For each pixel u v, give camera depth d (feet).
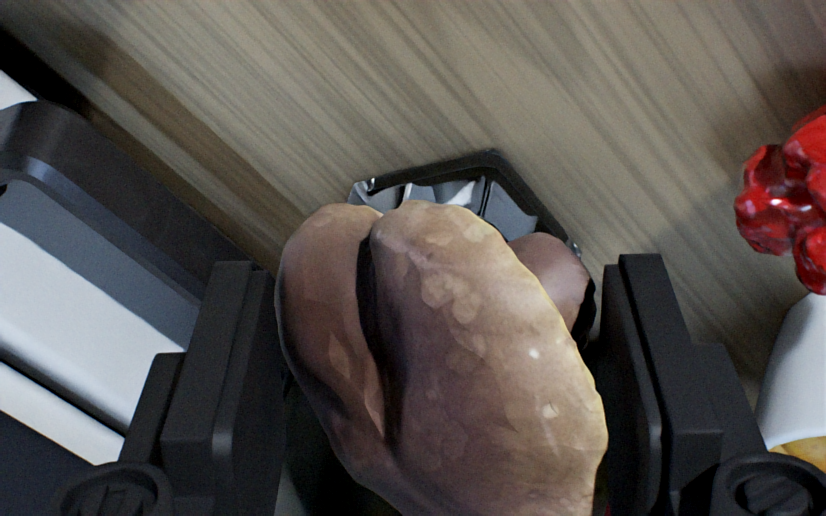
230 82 1.023
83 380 1.000
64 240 1.007
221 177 1.144
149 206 0.935
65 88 1.085
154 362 0.503
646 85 0.913
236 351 0.469
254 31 0.963
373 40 0.939
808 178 0.807
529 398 0.445
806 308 1.057
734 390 0.477
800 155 0.817
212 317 0.483
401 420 0.485
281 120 1.050
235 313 0.485
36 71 1.074
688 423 0.418
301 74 0.993
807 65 0.862
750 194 0.866
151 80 1.046
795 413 0.978
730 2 0.830
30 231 0.983
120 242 0.922
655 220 1.047
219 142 1.098
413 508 0.514
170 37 0.993
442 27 0.910
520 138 0.996
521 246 0.550
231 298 0.495
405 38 0.929
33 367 0.987
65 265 1.003
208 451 0.419
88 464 0.985
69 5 0.990
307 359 0.525
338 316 0.511
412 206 0.477
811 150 0.811
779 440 0.977
